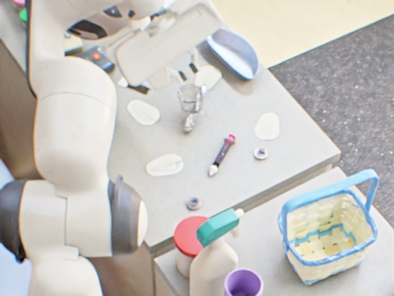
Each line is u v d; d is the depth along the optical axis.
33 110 2.128
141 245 1.845
